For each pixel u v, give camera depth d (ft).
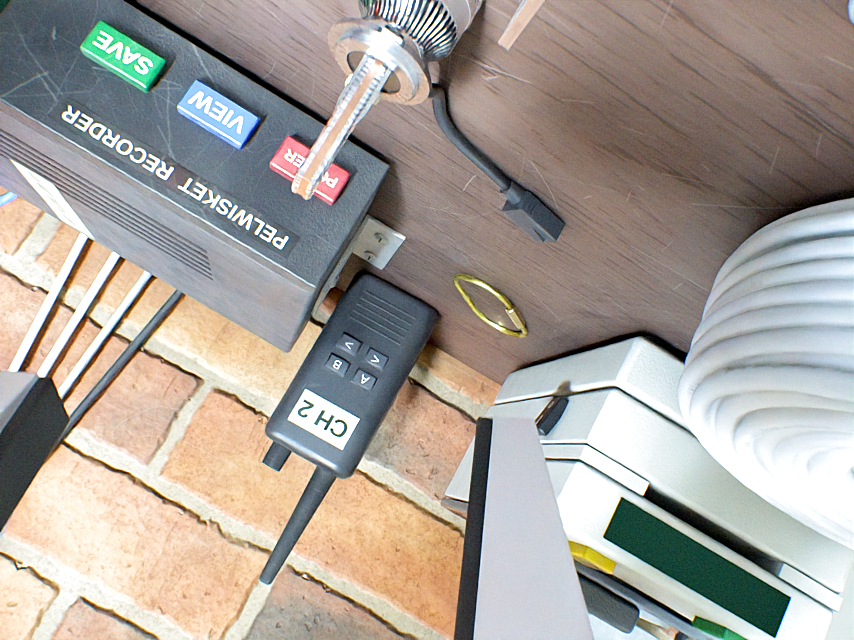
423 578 1.834
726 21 0.556
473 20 0.700
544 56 0.695
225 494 1.775
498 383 1.906
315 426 1.507
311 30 0.860
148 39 0.999
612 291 1.074
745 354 0.614
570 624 0.238
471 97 0.816
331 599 1.786
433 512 1.863
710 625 1.134
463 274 1.319
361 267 1.605
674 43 0.601
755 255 0.690
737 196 0.734
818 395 0.566
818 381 0.550
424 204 1.137
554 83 0.722
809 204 0.691
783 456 0.709
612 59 0.653
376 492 1.843
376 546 1.824
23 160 1.233
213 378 1.809
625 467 1.079
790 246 0.622
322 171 0.595
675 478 1.087
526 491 0.287
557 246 1.034
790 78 0.573
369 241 1.401
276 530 1.785
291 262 0.992
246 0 0.873
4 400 0.329
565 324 1.288
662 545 1.066
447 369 1.924
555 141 0.809
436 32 0.628
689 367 0.703
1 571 1.660
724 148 0.682
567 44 0.665
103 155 0.966
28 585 1.666
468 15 0.648
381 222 1.298
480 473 0.303
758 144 0.655
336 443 1.501
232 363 1.823
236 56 1.015
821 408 0.594
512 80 0.752
